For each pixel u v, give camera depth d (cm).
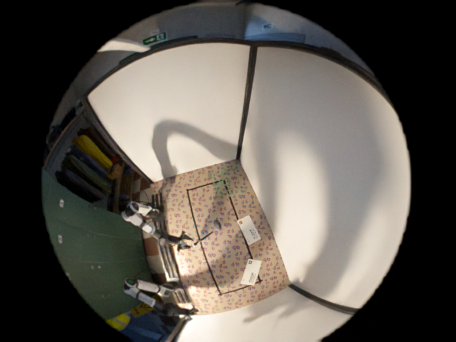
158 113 46.1
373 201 10.0
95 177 62.8
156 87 32.9
